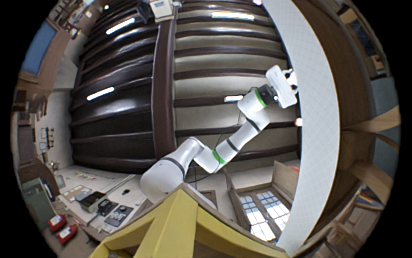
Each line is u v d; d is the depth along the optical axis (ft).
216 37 7.460
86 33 6.200
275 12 0.488
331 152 0.354
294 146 7.331
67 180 3.948
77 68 6.847
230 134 7.768
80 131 7.906
